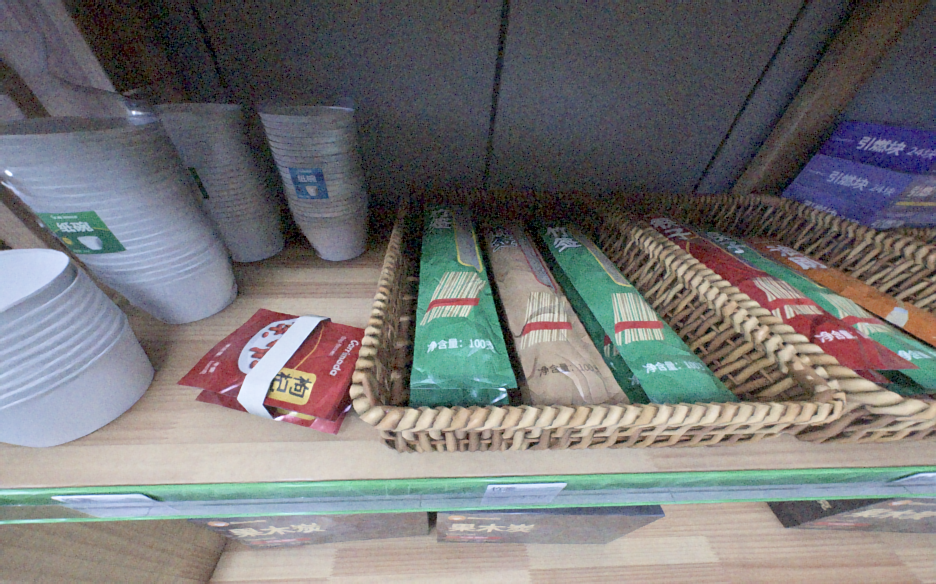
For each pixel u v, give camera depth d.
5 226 0.263
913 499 0.384
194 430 0.211
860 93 0.435
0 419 0.166
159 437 0.207
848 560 0.472
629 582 0.444
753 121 0.455
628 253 0.359
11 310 0.154
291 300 0.332
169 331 0.289
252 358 0.220
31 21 0.275
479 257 0.310
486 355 0.193
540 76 0.409
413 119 0.439
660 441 0.199
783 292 0.265
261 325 0.250
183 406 0.226
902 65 0.414
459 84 0.413
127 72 0.323
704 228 0.428
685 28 0.380
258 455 0.199
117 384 0.209
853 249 0.374
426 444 0.180
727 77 0.417
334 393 0.204
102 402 0.203
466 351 0.194
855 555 0.477
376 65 0.396
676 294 0.287
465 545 0.474
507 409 0.156
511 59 0.396
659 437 0.191
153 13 0.356
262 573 0.442
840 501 0.435
